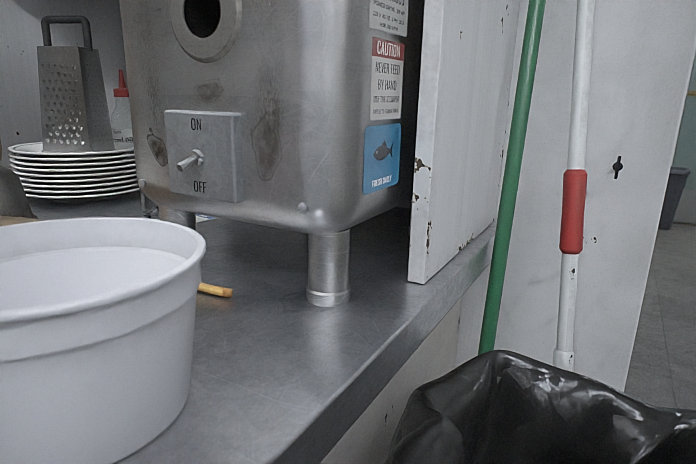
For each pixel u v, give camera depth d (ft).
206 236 2.255
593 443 1.709
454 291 1.862
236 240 2.205
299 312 1.492
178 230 1.138
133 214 2.625
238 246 2.119
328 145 1.330
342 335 1.356
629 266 2.414
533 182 2.548
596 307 2.536
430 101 1.562
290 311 1.498
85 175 2.683
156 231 1.184
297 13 1.251
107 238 1.211
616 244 2.421
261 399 1.065
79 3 3.447
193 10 1.449
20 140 3.248
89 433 0.816
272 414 1.016
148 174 1.682
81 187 2.705
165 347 0.891
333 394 1.089
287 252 2.054
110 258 1.215
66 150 2.840
